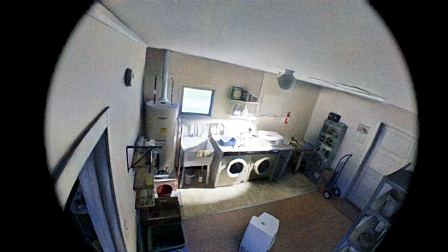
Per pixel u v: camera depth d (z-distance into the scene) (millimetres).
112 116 743
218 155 3188
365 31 245
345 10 201
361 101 3417
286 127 4433
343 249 1297
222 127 3633
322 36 353
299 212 3116
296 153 4817
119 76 836
